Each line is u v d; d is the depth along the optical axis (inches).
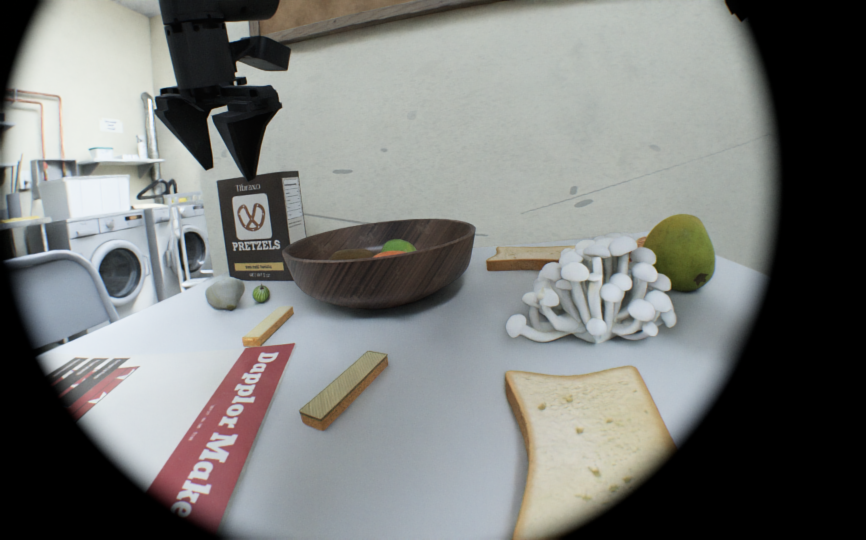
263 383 9.48
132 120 120.37
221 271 28.05
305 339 12.54
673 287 11.64
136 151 121.19
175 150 129.83
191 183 128.90
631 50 21.13
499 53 22.89
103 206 84.32
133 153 119.78
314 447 6.98
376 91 24.71
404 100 24.33
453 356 10.23
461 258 14.13
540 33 22.28
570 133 22.22
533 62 22.47
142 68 126.21
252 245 21.38
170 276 100.00
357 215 25.43
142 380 9.79
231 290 16.25
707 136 20.34
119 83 115.42
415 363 10.10
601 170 21.92
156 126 131.36
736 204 20.06
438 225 19.82
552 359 9.23
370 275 12.50
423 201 24.39
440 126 23.91
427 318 13.21
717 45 19.82
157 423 7.64
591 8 21.51
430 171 24.19
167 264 99.02
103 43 108.87
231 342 12.76
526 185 22.94
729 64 19.70
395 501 5.40
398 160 24.62
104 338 13.55
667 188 21.07
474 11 23.07
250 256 21.49
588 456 5.09
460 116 23.61
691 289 11.28
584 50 21.76
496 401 7.86
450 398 8.24
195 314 16.19
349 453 6.73
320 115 25.64
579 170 22.21
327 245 19.83
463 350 10.50
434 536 4.58
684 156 20.74
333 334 12.73
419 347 11.05
